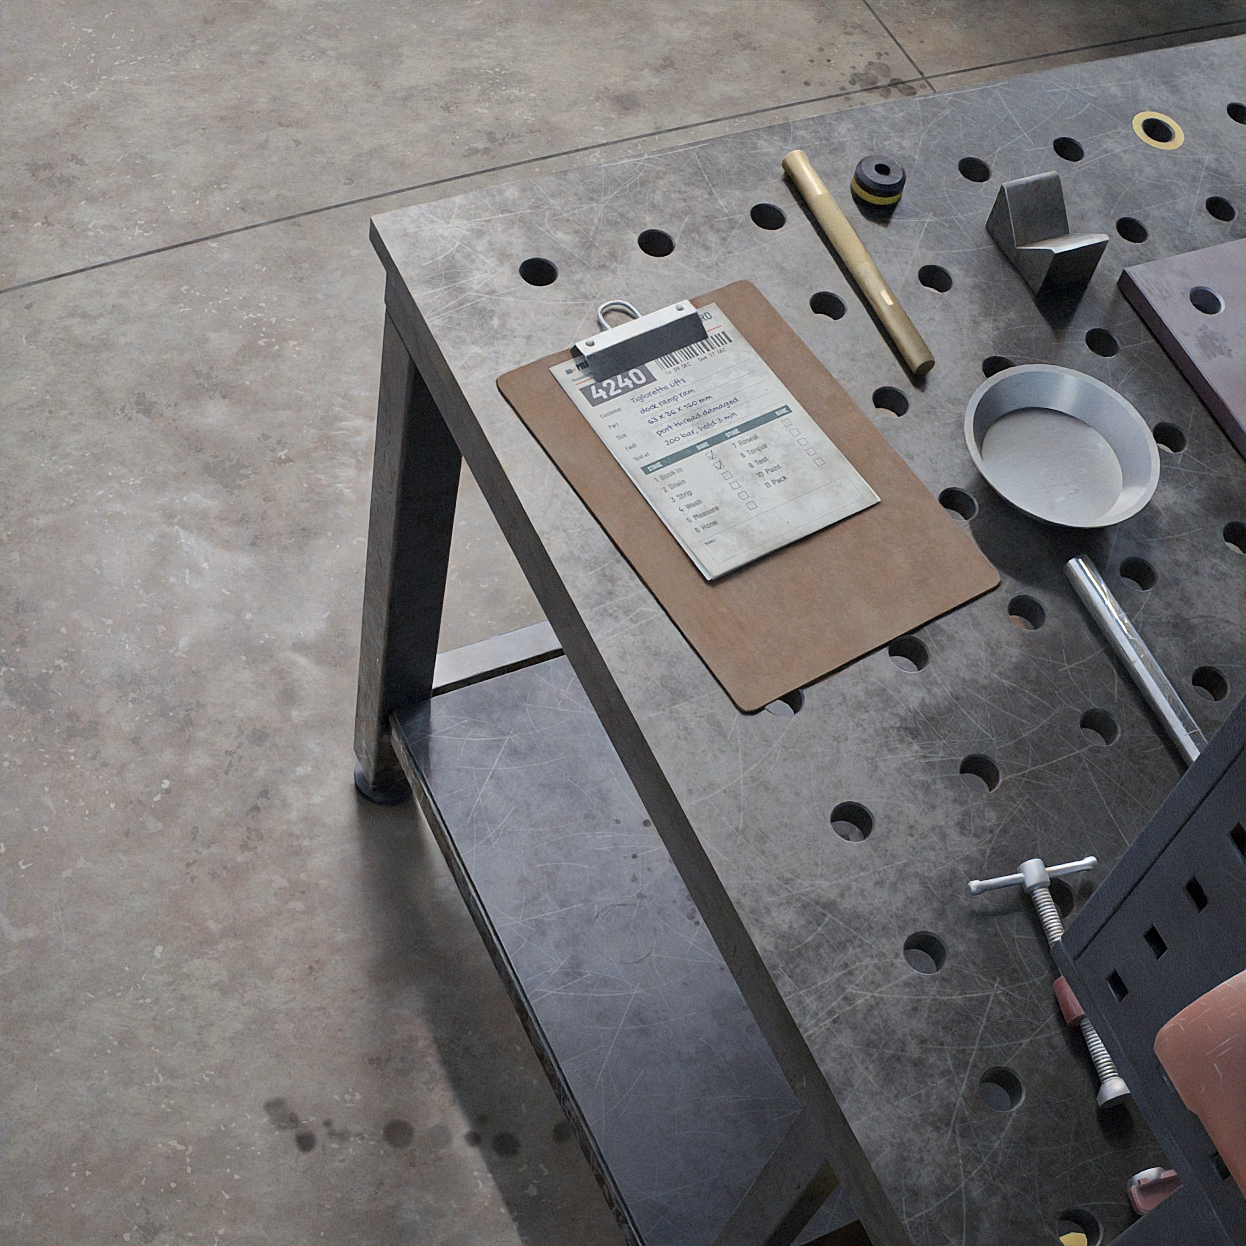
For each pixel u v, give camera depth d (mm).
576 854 2009
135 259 2618
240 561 2386
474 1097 2072
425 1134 2042
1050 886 1318
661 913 1987
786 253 1581
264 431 2494
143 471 2437
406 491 1757
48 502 2393
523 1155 2045
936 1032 1240
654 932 1974
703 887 1350
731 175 1621
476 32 2947
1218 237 1670
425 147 2800
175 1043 2056
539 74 2914
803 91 2974
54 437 2446
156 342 2547
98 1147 1983
